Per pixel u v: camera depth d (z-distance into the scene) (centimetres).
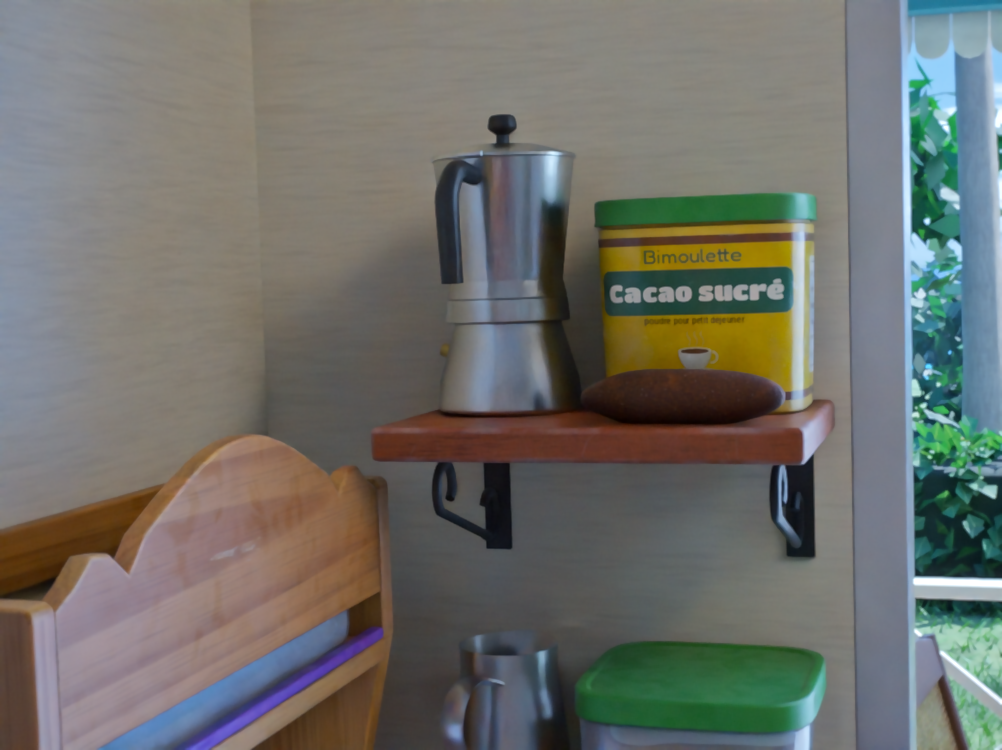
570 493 102.7
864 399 96.7
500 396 91.7
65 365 84.9
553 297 93.2
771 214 87.0
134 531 67.2
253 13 106.7
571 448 84.7
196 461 72.3
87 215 87.2
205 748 71.4
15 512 80.4
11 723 59.4
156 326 94.3
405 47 103.6
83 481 86.5
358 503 89.7
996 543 811.5
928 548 820.4
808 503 97.7
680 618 101.1
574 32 100.2
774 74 96.6
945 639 746.1
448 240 87.8
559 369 93.1
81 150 86.6
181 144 97.4
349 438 107.0
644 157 99.5
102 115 88.7
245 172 105.9
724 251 87.7
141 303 92.7
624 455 83.9
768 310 87.6
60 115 84.7
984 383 976.9
